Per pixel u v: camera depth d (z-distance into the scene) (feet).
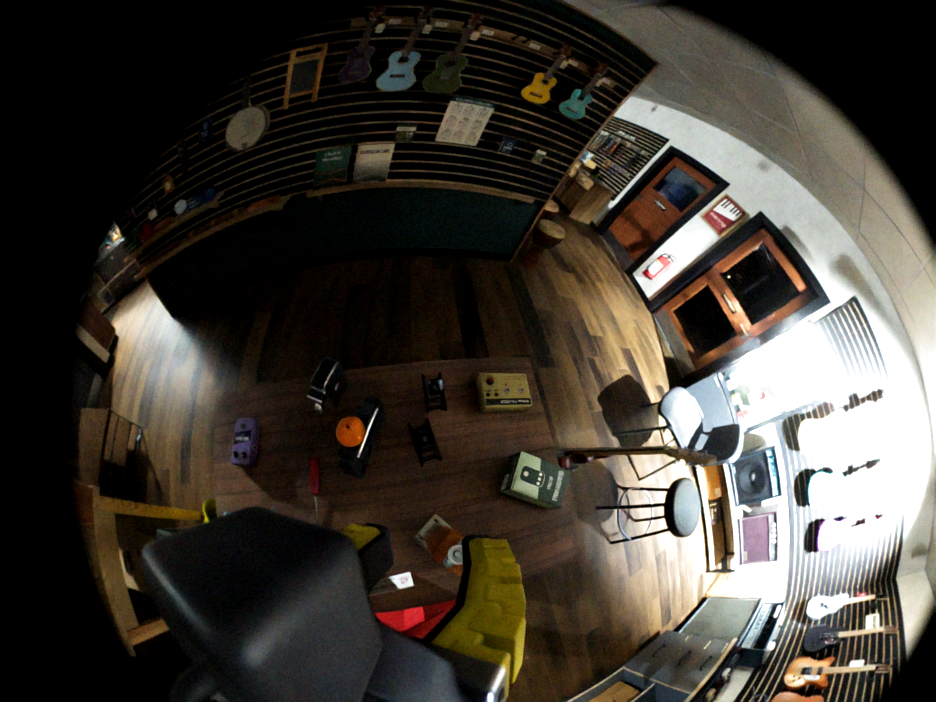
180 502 1.447
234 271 2.537
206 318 2.412
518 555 1.959
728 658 2.395
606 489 5.572
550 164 3.498
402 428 1.915
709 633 4.013
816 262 2.272
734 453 3.935
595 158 8.203
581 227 10.035
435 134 2.231
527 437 2.320
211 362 2.513
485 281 6.102
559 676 3.673
